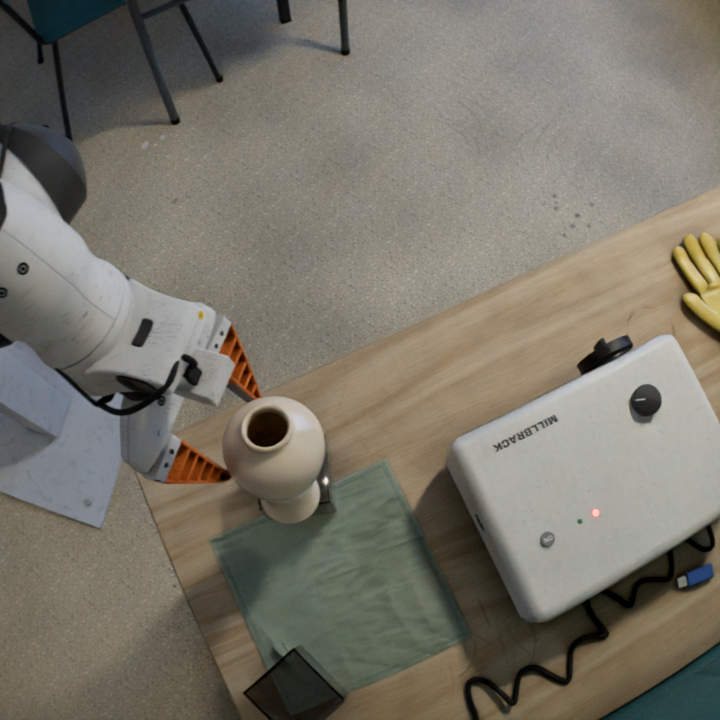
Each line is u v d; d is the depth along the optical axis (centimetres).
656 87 208.7
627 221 195.5
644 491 80.3
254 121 207.4
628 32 215.4
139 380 52.6
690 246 98.3
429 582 87.9
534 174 200.1
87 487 177.6
